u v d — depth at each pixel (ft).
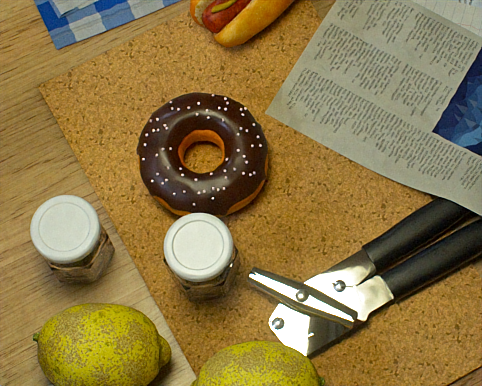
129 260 3.590
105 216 3.626
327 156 3.659
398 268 3.516
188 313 3.533
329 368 3.489
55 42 3.768
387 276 3.509
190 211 3.509
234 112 3.562
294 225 3.602
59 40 3.767
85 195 3.644
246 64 3.740
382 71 3.733
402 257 3.575
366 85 3.717
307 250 3.582
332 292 3.506
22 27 3.789
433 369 3.486
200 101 3.567
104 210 3.631
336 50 3.749
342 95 3.708
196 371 3.488
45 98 3.713
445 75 3.732
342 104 3.700
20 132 3.698
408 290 3.504
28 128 3.701
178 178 3.501
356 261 3.528
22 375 3.501
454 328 3.518
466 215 3.621
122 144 3.673
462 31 3.767
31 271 3.582
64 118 3.696
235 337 3.514
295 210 3.615
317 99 3.706
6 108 3.719
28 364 3.510
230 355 3.297
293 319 3.489
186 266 3.304
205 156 3.661
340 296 3.503
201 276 3.295
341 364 3.491
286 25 3.774
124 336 3.291
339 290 3.504
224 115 3.551
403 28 3.771
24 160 3.674
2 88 3.736
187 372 3.500
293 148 3.667
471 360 3.493
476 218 3.618
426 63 3.742
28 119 3.709
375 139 3.668
